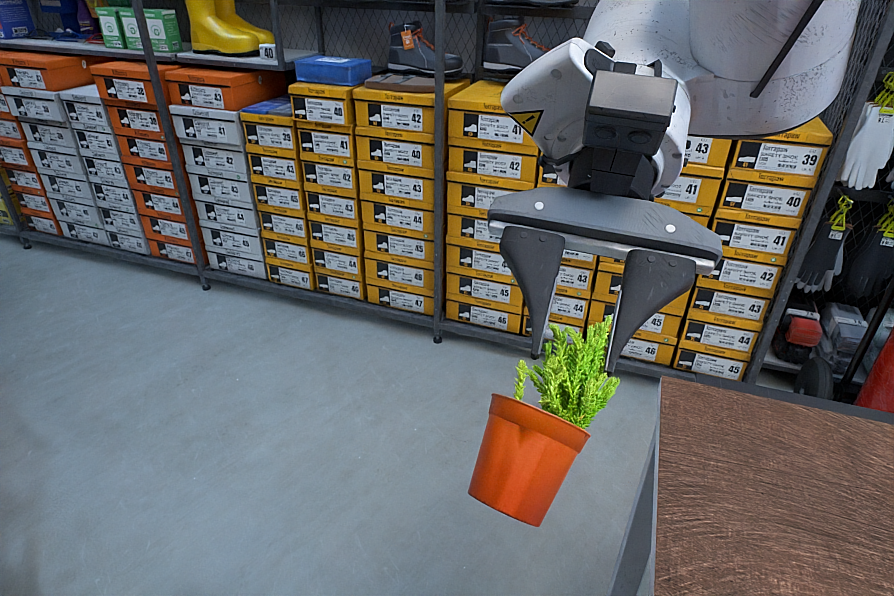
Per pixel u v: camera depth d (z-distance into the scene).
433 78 2.085
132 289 2.593
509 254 0.346
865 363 1.949
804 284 1.906
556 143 0.382
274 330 2.326
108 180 2.517
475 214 1.965
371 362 2.152
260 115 2.072
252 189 2.286
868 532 0.614
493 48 1.900
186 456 1.737
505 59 1.901
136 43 2.255
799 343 1.928
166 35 2.187
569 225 0.346
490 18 1.881
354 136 2.003
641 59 0.365
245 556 1.452
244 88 2.128
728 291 1.790
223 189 2.311
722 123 0.396
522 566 1.439
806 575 0.570
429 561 1.447
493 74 1.931
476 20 2.054
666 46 0.378
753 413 0.773
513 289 2.068
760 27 0.324
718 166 1.621
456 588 1.386
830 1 0.309
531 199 0.355
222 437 1.808
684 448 0.716
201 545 1.477
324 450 1.766
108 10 2.223
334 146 2.026
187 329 2.324
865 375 1.936
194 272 2.565
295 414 1.903
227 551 1.463
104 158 2.460
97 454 1.739
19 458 1.721
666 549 0.593
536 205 0.351
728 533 0.611
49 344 2.222
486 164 1.865
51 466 1.696
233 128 2.126
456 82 2.024
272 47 2.053
